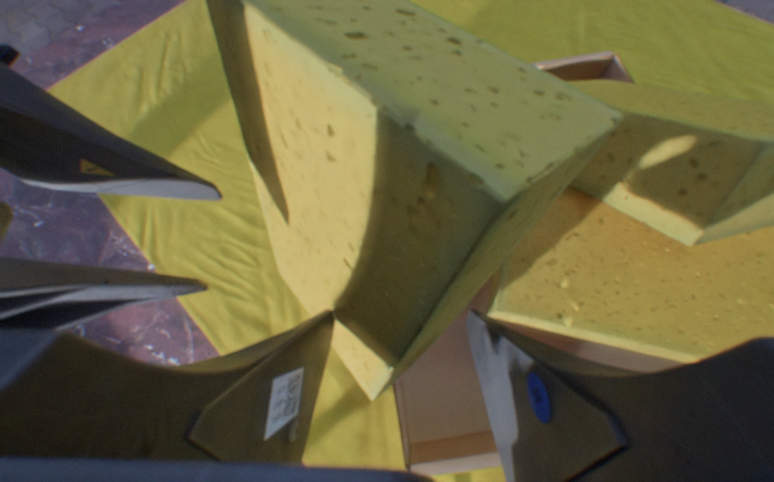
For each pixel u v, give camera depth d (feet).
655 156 0.502
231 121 1.312
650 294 0.605
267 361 0.250
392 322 0.306
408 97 0.181
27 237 1.174
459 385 0.896
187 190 0.437
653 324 0.588
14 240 1.173
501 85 0.215
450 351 0.930
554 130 0.186
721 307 0.576
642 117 0.510
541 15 1.425
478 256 0.196
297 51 0.208
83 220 1.186
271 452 0.264
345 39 0.219
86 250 1.139
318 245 0.376
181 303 1.043
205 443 0.177
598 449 0.174
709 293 0.587
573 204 0.693
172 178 0.407
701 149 0.443
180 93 1.388
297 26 0.220
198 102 1.362
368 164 0.206
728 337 0.559
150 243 1.130
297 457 0.328
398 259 0.238
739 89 1.214
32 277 0.273
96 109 1.385
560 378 0.215
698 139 0.444
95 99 1.407
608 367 0.218
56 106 0.319
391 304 0.287
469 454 0.729
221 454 0.193
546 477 0.236
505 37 1.390
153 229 1.150
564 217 0.687
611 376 0.167
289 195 0.374
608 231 0.659
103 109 1.382
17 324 0.352
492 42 1.384
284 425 0.290
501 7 1.460
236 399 0.207
